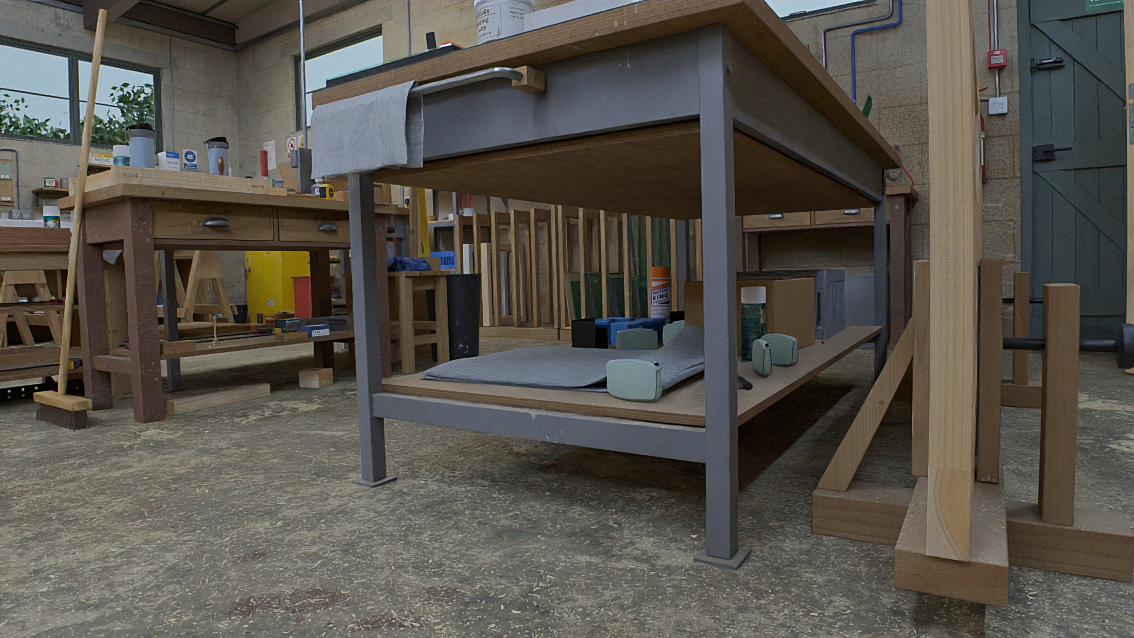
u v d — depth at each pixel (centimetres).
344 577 99.2
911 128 364.6
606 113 108.2
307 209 265.5
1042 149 334.9
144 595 93.2
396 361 353.5
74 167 583.7
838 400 220.2
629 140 109.8
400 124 116.1
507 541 112.0
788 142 130.2
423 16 558.6
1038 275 345.1
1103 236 328.1
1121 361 88.7
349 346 331.5
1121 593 84.7
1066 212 336.3
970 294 70.3
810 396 228.6
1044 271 343.4
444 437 185.6
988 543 76.2
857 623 81.9
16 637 80.8
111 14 559.3
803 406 212.7
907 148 366.4
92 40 592.7
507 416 123.3
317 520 123.2
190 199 219.7
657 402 117.5
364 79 130.6
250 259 640.8
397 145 117.5
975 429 97.4
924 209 363.7
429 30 555.7
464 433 189.8
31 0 547.1
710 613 86.1
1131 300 243.4
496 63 113.2
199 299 637.9
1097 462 141.4
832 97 141.2
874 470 143.8
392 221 354.1
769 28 99.5
